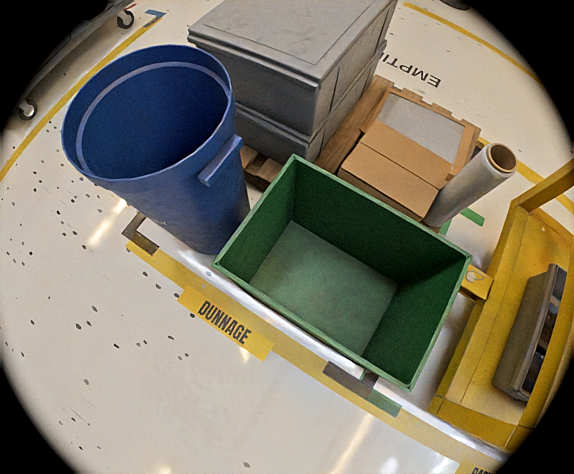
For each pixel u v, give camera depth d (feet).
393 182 2.659
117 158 2.205
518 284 2.357
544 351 2.024
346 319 3.195
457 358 2.238
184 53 1.843
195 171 1.629
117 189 1.559
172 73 2.003
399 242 2.453
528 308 2.141
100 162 1.955
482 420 1.556
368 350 2.975
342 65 2.180
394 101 3.580
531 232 2.510
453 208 2.592
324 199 2.573
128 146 2.318
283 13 2.122
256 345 3.126
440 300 2.051
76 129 1.736
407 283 3.052
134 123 2.249
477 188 2.197
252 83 2.334
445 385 2.170
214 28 2.072
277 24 2.072
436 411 2.067
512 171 1.926
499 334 2.228
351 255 3.408
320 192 2.502
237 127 3.138
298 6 2.156
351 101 3.276
